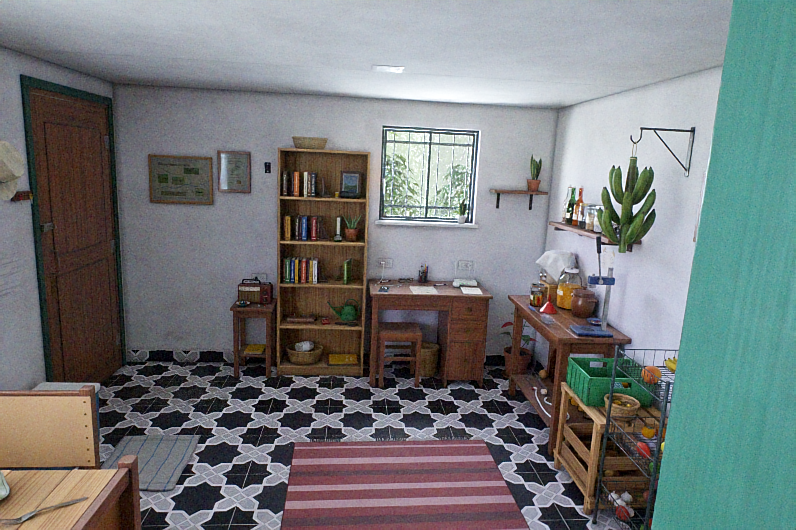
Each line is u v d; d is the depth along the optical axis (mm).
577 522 2592
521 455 3178
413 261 4374
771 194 106
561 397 2992
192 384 3950
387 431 3389
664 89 2782
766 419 106
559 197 4155
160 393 3779
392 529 2472
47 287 3150
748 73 114
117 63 3036
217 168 4100
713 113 2395
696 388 128
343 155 4149
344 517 2540
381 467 2973
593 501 2607
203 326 4333
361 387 4036
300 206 4198
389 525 2498
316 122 4095
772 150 107
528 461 3116
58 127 3208
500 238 4397
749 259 112
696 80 2522
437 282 4353
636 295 2994
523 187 4330
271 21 1952
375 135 4151
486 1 1602
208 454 3033
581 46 2113
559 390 3103
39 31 2300
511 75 2831
